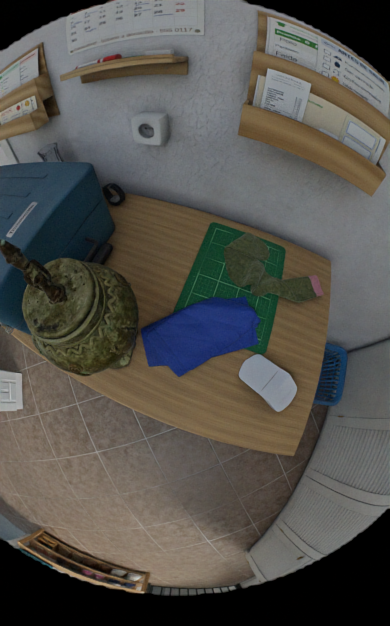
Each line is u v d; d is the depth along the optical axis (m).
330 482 0.541
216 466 0.917
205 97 0.286
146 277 0.495
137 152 0.472
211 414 0.377
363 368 0.797
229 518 0.744
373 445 0.449
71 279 0.228
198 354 0.420
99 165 0.551
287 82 0.166
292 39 0.079
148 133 0.384
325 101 0.161
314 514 0.439
